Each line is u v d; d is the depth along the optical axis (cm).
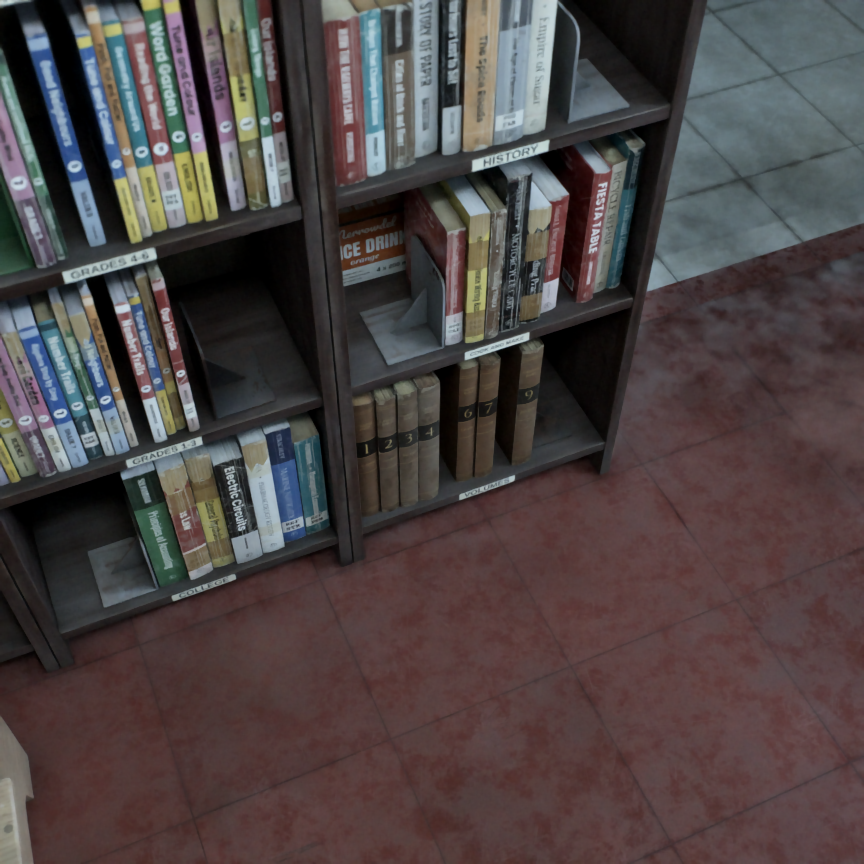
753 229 240.3
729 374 214.7
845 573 187.4
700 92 270.7
